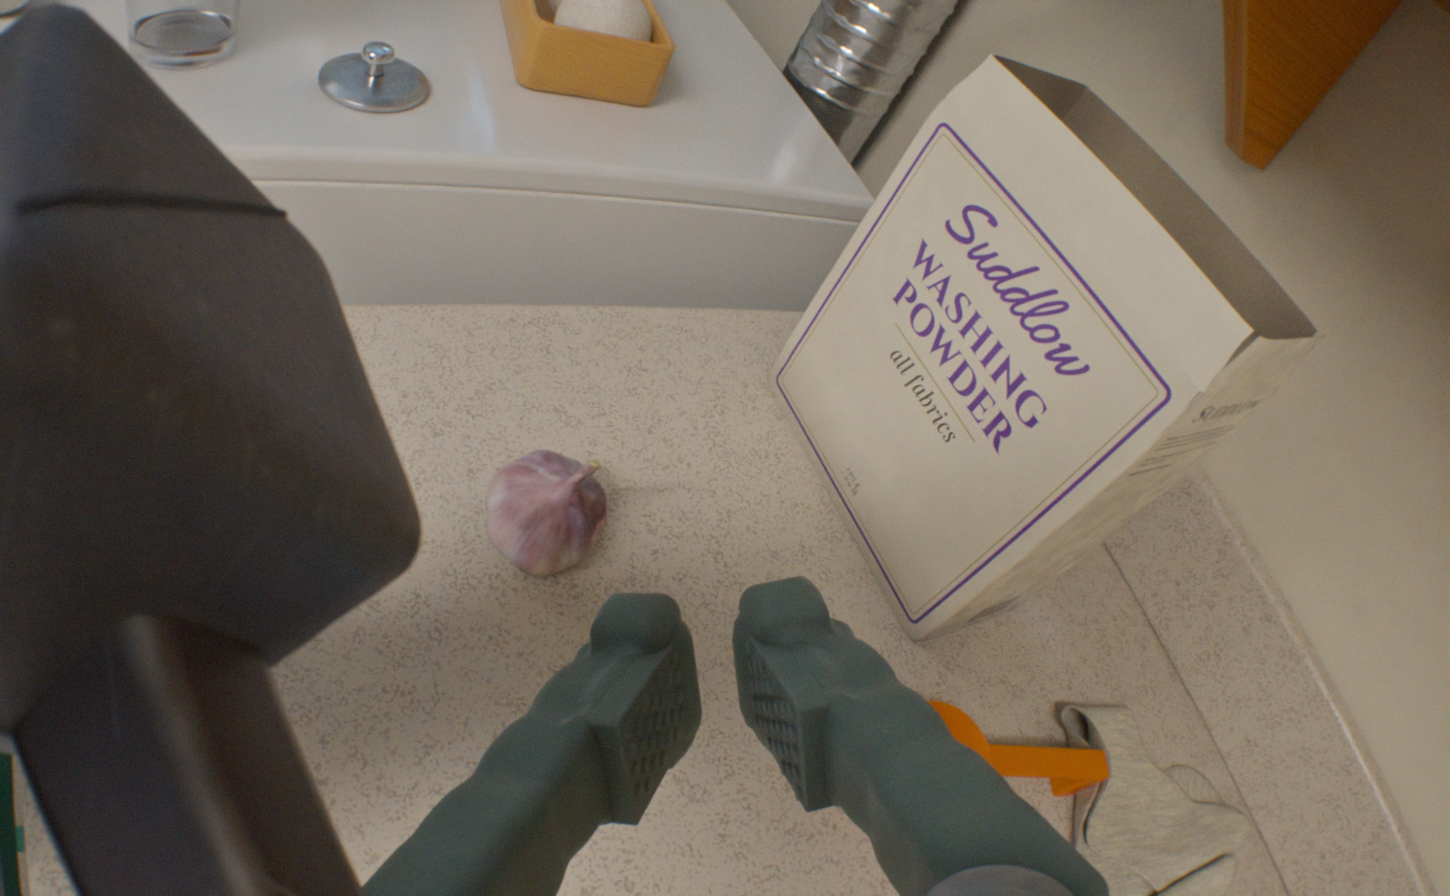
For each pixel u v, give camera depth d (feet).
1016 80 1.096
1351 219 1.290
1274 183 1.421
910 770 0.359
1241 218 1.496
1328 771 1.301
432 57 1.630
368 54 1.414
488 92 1.617
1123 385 1.009
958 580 1.294
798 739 0.428
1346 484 1.343
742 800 1.118
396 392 1.319
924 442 1.322
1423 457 1.205
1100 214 1.012
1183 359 0.934
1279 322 1.069
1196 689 1.573
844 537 1.500
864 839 1.144
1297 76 1.212
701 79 2.008
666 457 1.457
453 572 1.168
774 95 2.108
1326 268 1.348
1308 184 1.358
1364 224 1.268
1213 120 1.520
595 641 0.507
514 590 1.189
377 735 0.982
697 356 1.649
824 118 2.238
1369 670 1.295
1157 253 0.954
